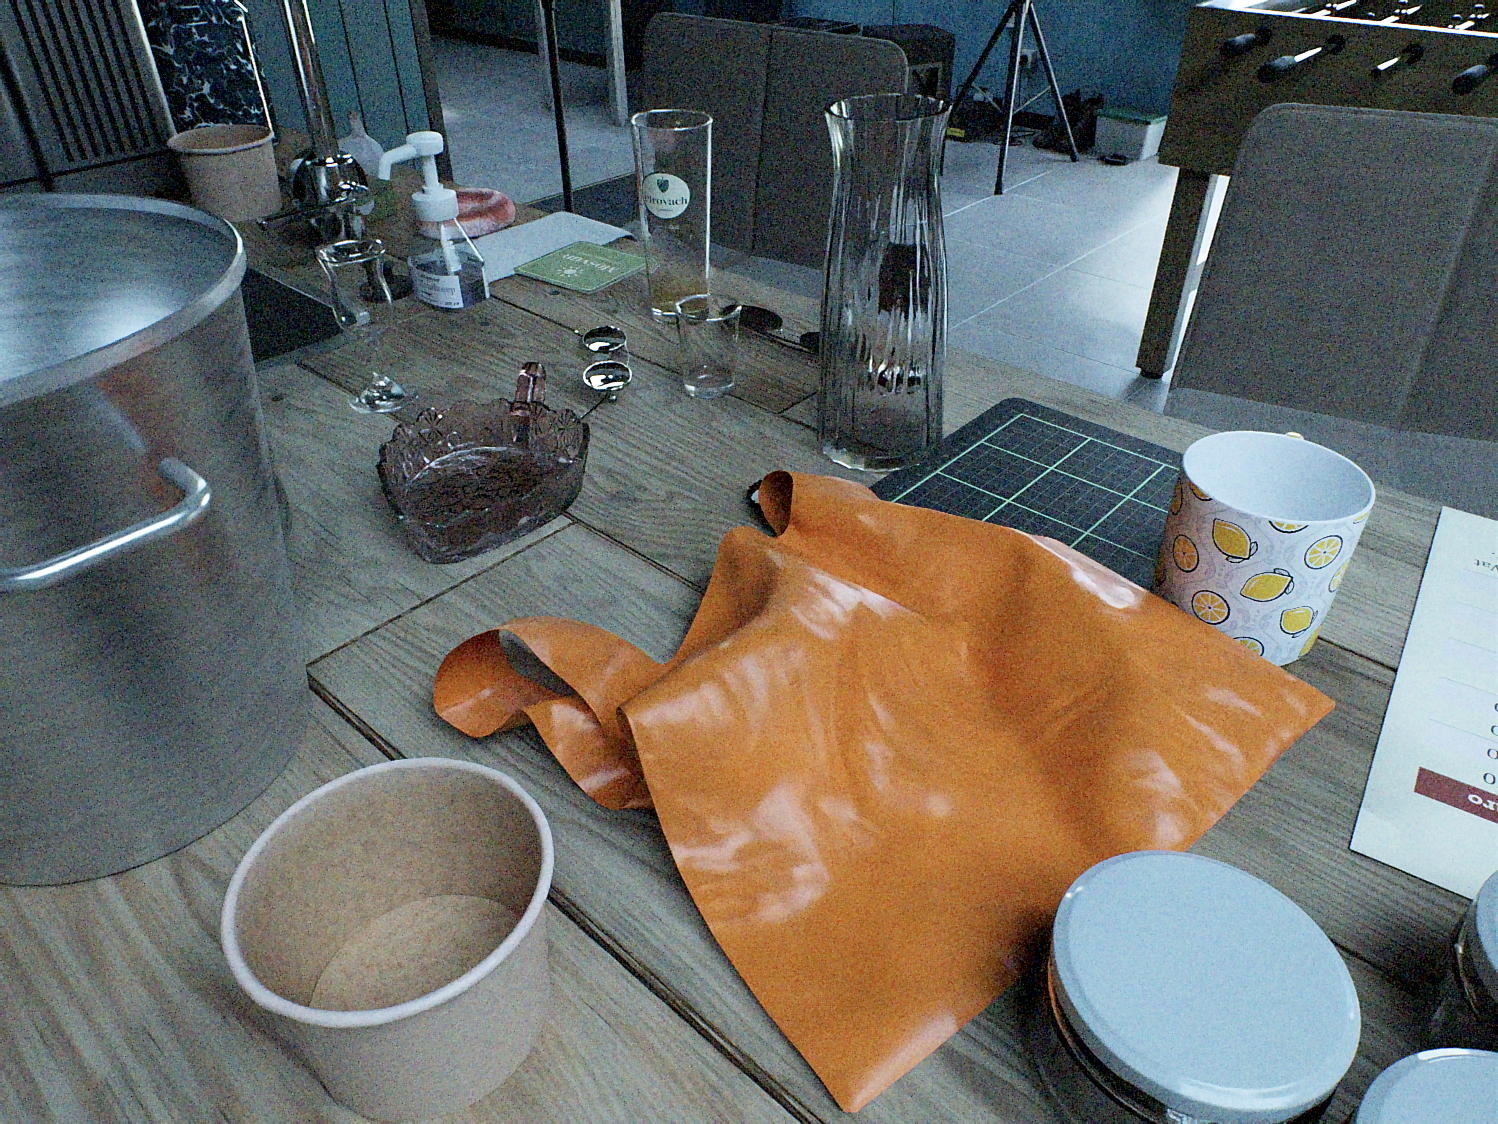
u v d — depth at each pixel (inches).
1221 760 17.12
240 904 12.59
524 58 257.67
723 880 15.41
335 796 13.96
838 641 17.47
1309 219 44.19
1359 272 44.35
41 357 17.81
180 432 13.50
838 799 16.67
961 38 201.70
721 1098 13.35
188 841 16.51
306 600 21.77
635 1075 13.60
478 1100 13.36
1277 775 17.72
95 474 12.64
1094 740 17.22
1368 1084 13.44
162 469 13.13
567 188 115.12
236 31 46.62
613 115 202.06
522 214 42.07
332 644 20.62
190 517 12.34
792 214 61.70
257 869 13.06
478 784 14.22
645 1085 13.50
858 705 17.69
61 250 17.09
